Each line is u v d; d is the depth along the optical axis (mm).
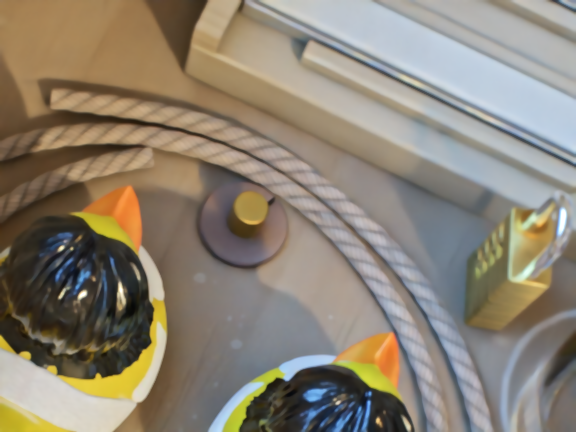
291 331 575
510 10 600
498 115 573
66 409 507
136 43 601
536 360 585
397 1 586
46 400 505
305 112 585
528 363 585
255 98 592
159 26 604
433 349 581
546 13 594
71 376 507
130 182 583
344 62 575
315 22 572
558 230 508
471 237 597
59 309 471
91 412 511
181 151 585
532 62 586
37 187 568
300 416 472
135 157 577
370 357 496
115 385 516
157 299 533
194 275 576
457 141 580
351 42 572
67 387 506
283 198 586
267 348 571
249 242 578
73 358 504
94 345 486
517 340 587
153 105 584
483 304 563
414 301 585
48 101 588
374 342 500
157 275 537
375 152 589
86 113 589
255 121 598
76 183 580
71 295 470
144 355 523
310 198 583
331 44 575
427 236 594
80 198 578
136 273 480
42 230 476
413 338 572
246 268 580
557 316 592
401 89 575
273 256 578
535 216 533
